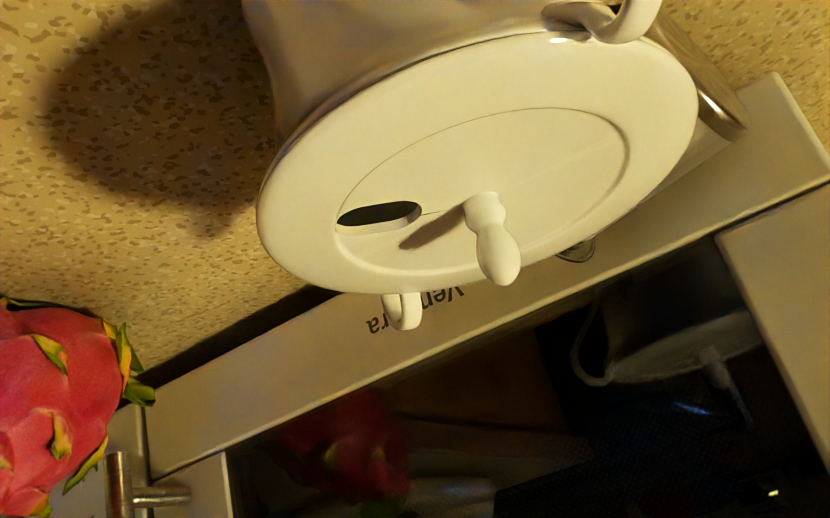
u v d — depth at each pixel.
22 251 0.268
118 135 0.224
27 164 0.226
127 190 0.251
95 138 0.223
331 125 0.124
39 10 0.177
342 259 0.168
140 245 0.285
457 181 0.151
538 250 0.193
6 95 0.198
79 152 0.227
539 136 0.143
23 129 0.212
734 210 0.252
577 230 0.188
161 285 0.318
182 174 0.250
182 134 0.231
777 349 0.234
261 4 0.167
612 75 0.130
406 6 0.133
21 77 0.194
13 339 0.262
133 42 0.193
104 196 0.250
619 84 0.133
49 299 0.304
